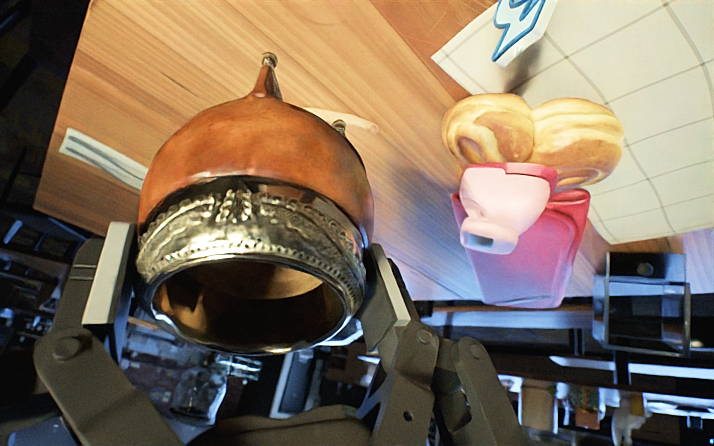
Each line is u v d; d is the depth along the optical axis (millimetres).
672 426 3530
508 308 1943
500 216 316
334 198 115
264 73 146
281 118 118
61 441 6379
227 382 12288
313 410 91
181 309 129
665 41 242
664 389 1607
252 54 335
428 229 587
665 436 3535
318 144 118
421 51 295
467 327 4538
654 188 379
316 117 133
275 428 85
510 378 2172
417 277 816
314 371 12310
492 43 273
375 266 136
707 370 2203
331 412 92
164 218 101
